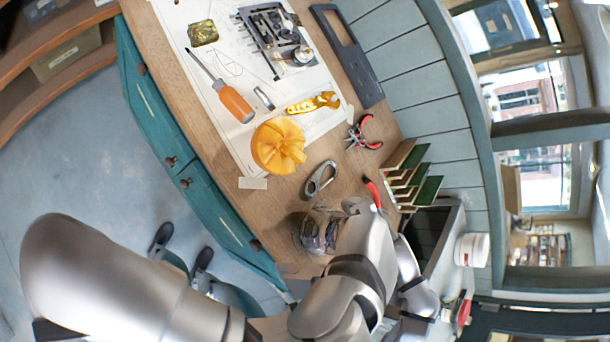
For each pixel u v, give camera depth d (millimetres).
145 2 256
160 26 279
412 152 582
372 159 562
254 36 360
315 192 436
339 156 494
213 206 603
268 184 391
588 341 541
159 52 283
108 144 821
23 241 58
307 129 447
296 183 425
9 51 201
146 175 936
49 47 338
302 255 422
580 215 2554
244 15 347
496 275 695
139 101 582
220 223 688
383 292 160
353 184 514
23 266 52
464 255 552
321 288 148
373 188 535
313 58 437
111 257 85
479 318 763
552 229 3162
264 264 583
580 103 1848
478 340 674
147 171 940
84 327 63
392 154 604
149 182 944
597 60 1090
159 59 284
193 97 320
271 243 387
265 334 123
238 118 340
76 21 375
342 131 505
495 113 7765
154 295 89
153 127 616
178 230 1013
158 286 94
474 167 578
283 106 418
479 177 582
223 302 617
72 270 69
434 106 567
